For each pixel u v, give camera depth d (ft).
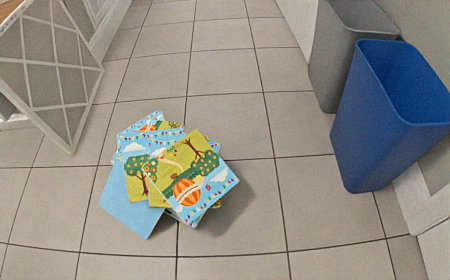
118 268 2.191
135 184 2.028
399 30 2.099
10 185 2.741
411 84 2.035
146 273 2.164
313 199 2.503
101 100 3.490
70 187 2.706
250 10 4.739
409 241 2.149
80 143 3.065
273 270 2.137
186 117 3.206
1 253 2.232
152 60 3.940
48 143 3.097
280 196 2.551
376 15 2.449
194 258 2.237
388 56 2.107
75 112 3.096
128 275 2.153
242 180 2.674
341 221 2.346
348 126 2.331
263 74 3.599
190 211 1.982
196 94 3.430
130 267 2.197
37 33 2.449
